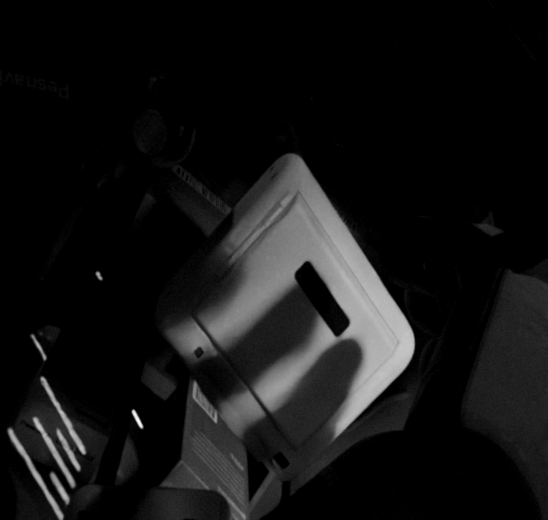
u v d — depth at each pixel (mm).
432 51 604
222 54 790
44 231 594
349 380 325
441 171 860
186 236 461
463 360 107
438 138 847
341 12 699
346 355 321
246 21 781
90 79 218
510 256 135
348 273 313
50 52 205
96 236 841
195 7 645
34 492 1160
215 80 798
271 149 829
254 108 812
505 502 83
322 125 827
